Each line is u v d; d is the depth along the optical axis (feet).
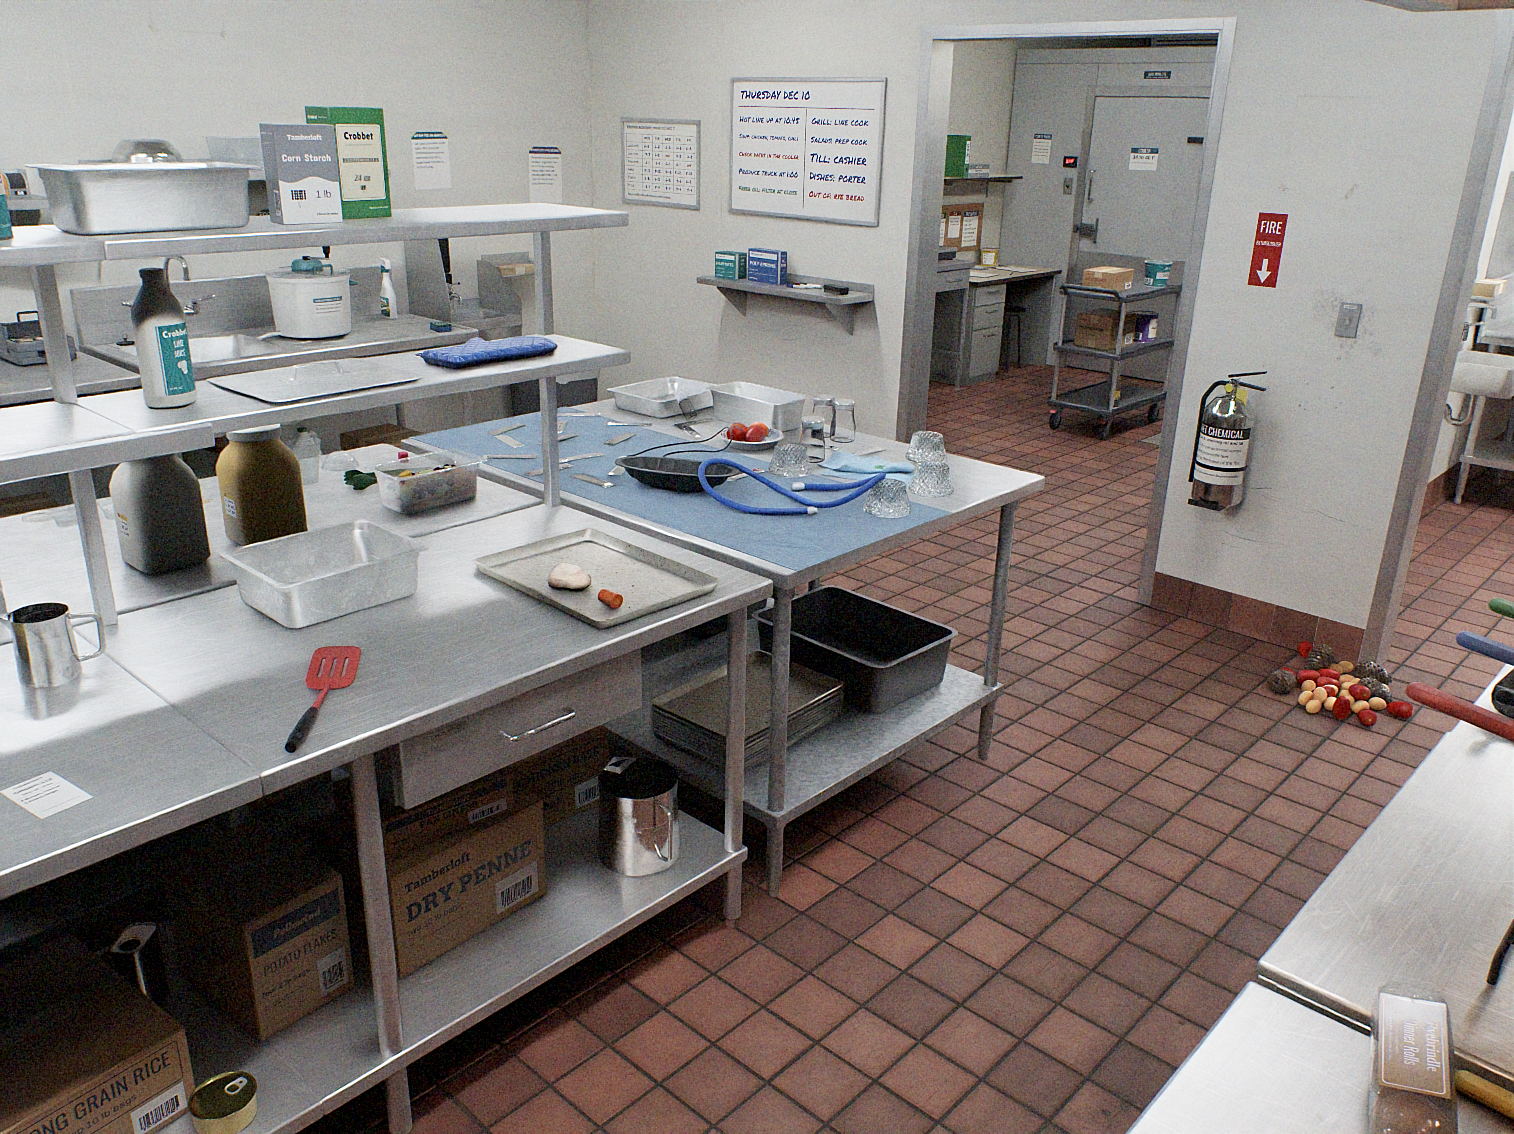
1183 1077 4.141
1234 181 13.881
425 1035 7.305
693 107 19.273
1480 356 18.482
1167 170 28.006
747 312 19.574
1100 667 14.135
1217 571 15.191
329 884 7.335
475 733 6.886
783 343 19.210
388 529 8.244
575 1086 7.898
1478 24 11.927
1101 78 28.536
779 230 18.689
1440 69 12.238
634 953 9.152
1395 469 13.467
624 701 7.740
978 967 9.095
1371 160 12.868
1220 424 14.055
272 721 6.354
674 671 11.884
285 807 9.381
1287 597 14.662
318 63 17.228
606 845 8.885
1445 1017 3.908
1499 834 5.525
